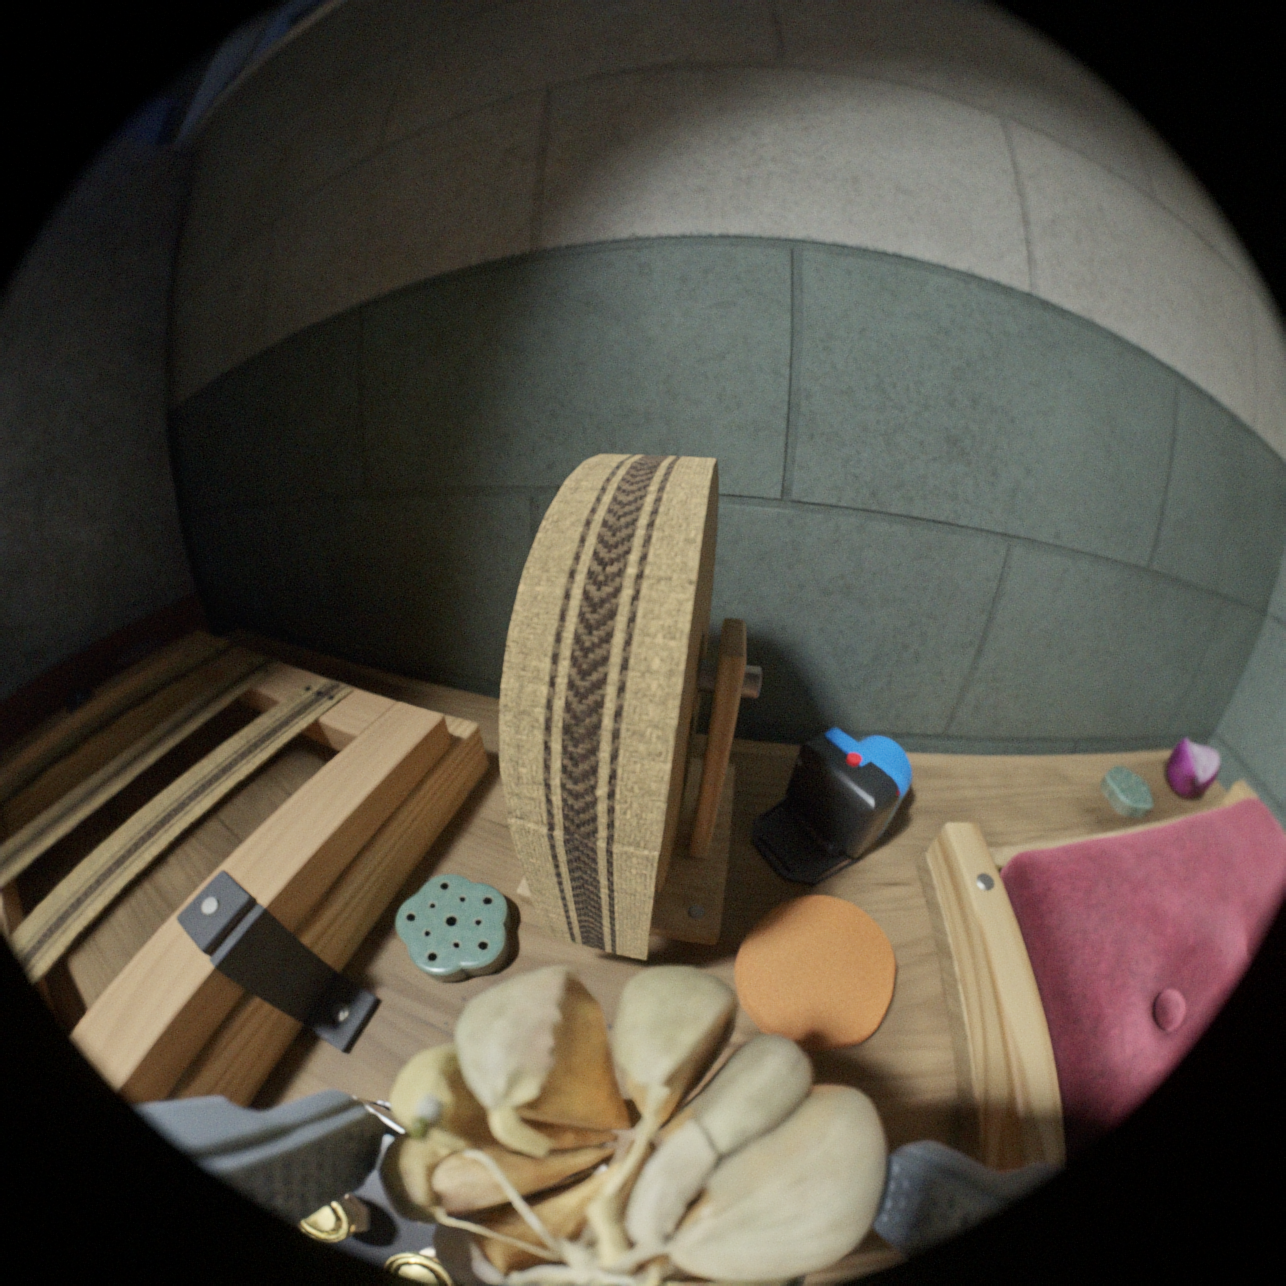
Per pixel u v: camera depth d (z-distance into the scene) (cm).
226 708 33.9
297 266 28.7
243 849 13.5
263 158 21.4
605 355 28.1
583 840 11.6
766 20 10.7
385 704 26.8
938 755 32.1
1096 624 24.9
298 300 30.5
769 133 17.5
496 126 20.2
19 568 17.2
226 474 43.0
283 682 27.8
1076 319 16.4
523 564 36.6
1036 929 11.2
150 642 33.8
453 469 34.6
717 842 24.5
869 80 12.3
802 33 10.8
